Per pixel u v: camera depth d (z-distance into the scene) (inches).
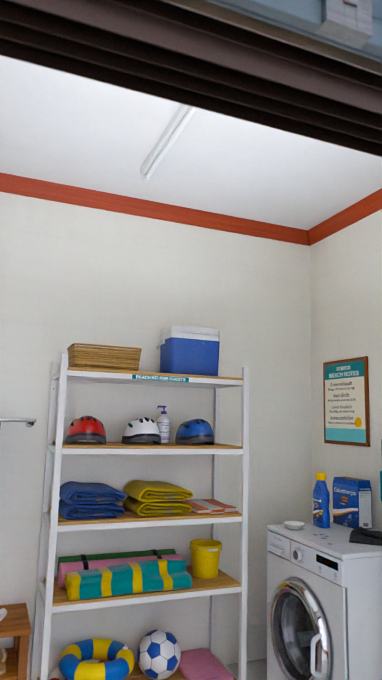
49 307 109.51
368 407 110.74
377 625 81.29
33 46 29.14
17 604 98.49
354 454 114.21
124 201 117.45
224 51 30.44
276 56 31.86
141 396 114.47
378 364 109.45
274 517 122.75
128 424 103.71
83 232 114.53
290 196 115.09
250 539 119.67
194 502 109.75
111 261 116.07
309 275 136.12
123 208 118.06
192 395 119.07
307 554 88.92
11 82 78.12
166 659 96.41
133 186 112.19
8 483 101.88
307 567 88.62
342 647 78.96
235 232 128.89
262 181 108.24
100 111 84.94
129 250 118.05
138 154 98.49
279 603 94.06
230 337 124.81
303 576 89.74
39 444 105.04
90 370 95.41
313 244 135.93
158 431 102.30
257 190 112.53
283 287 132.52
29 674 98.74
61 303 110.58
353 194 113.24
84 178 109.03
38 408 105.91
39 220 111.21
